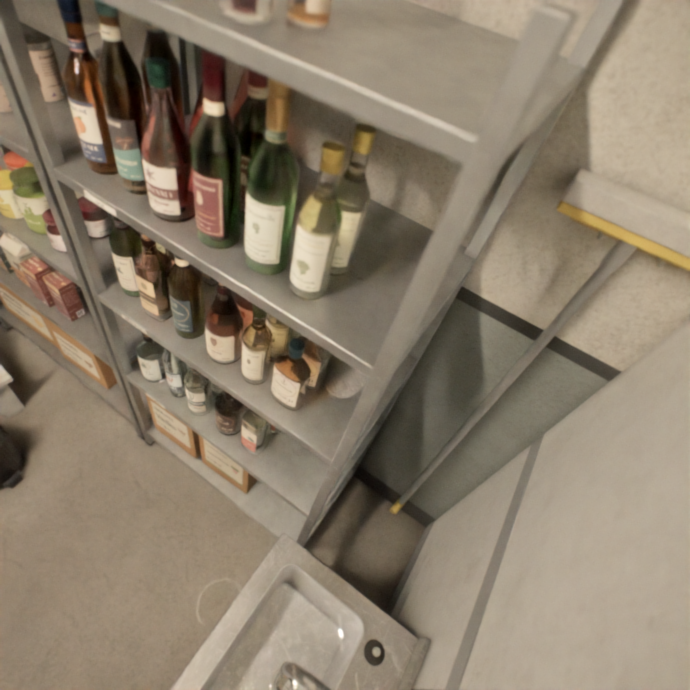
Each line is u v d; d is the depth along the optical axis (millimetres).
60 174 859
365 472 1853
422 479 1396
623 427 764
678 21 573
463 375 1182
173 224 809
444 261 477
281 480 1304
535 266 884
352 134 938
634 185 707
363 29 553
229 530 1704
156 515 1694
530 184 796
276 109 558
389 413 1489
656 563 499
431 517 1763
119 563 1568
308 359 967
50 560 1538
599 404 922
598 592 563
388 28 578
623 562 552
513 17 666
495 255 919
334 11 588
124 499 1713
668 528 514
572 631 564
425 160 880
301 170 1020
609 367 925
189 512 1722
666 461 594
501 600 803
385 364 641
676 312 786
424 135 407
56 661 1367
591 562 615
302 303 730
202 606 1526
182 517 1706
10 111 965
